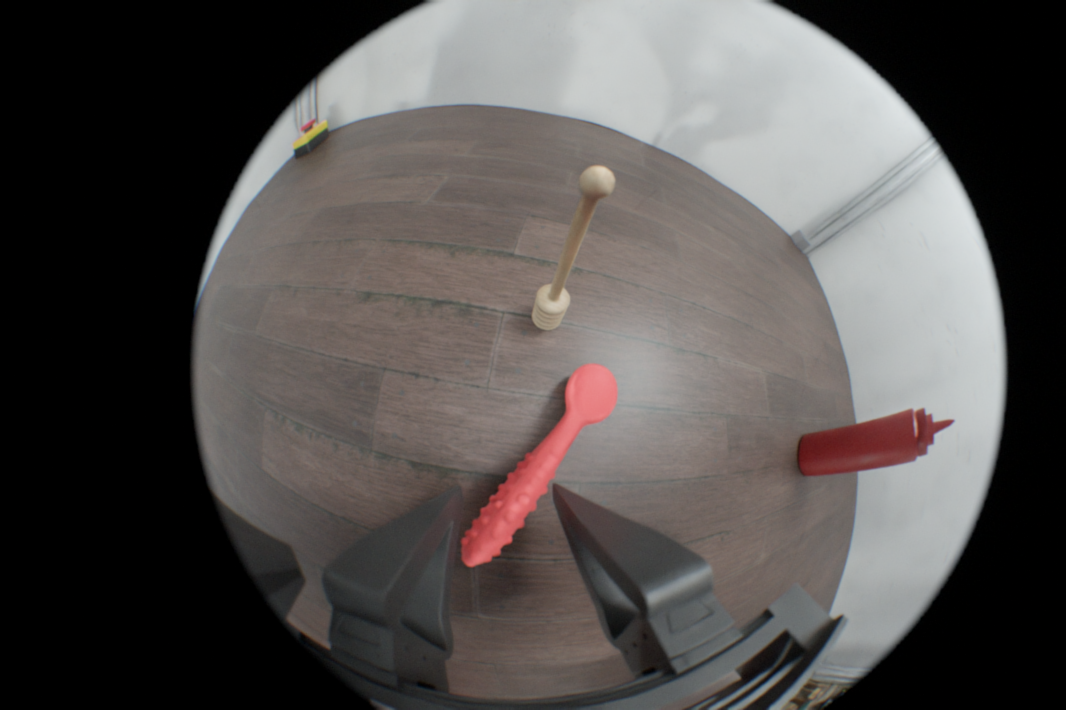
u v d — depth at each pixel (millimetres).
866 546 212
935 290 138
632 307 193
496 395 140
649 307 200
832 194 313
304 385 87
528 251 176
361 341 114
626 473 152
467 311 147
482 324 148
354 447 96
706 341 213
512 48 136
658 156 333
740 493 179
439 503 72
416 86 146
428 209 156
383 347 120
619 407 164
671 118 285
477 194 177
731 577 152
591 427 154
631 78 216
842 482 267
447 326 140
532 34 112
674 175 319
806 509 210
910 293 211
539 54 159
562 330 167
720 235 294
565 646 96
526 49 144
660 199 269
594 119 308
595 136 289
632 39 132
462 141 196
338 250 116
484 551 70
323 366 98
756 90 172
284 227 80
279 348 78
